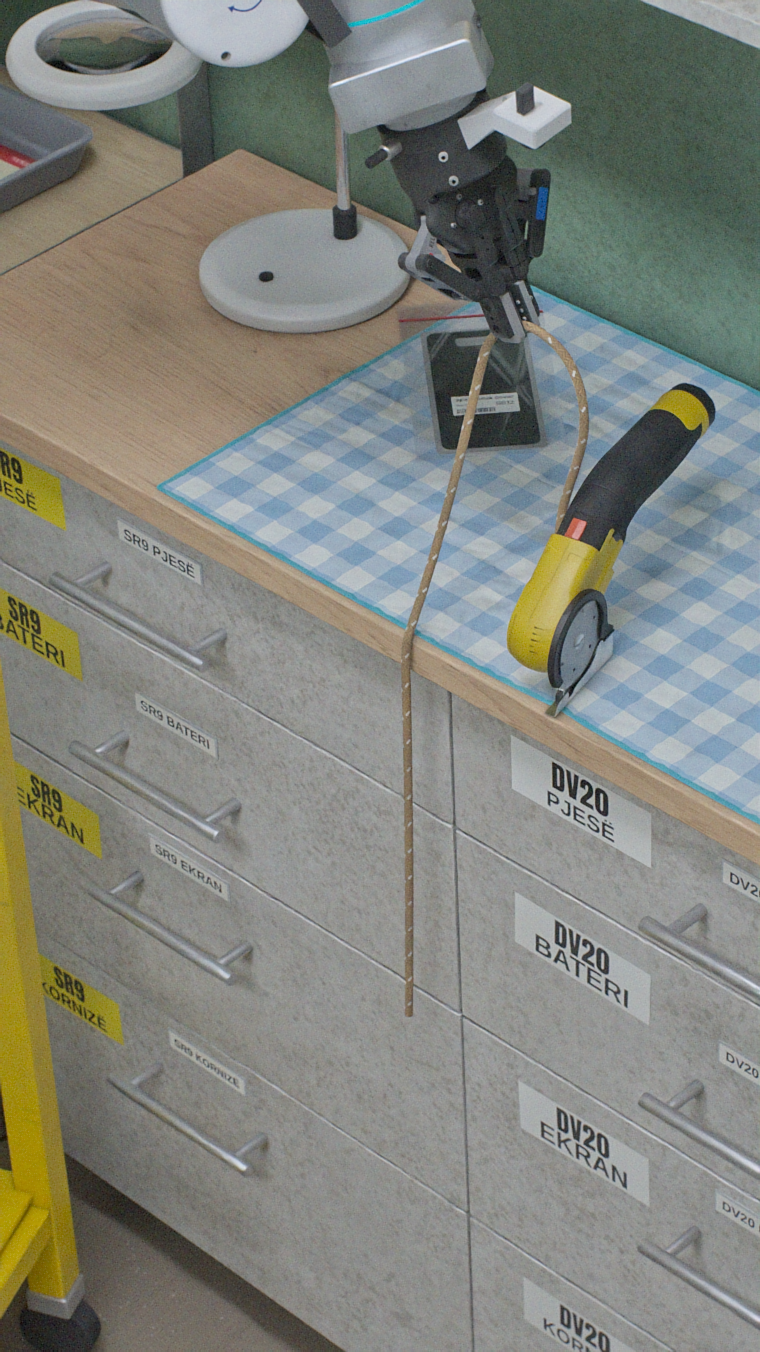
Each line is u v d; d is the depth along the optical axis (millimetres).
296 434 2904
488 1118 2970
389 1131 3087
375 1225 3178
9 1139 3261
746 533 2783
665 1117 2715
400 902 2911
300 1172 3225
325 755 2886
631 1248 2914
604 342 2989
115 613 2921
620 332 2999
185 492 2849
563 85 2922
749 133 2803
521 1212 3003
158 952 3217
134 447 2899
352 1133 3131
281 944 3067
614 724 2615
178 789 3065
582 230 2988
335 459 2876
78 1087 3442
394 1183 3122
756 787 2557
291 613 2826
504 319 2548
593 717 2622
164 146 3312
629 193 2928
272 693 2897
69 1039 3409
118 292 3073
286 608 2828
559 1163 2928
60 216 3226
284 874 3012
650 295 2968
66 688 3114
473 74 2410
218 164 3226
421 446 2885
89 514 2960
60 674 3110
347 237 3081
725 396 2923
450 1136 3024
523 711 2642
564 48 2902
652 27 2822
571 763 2667
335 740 2866
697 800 2551
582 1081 2851
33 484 2997
